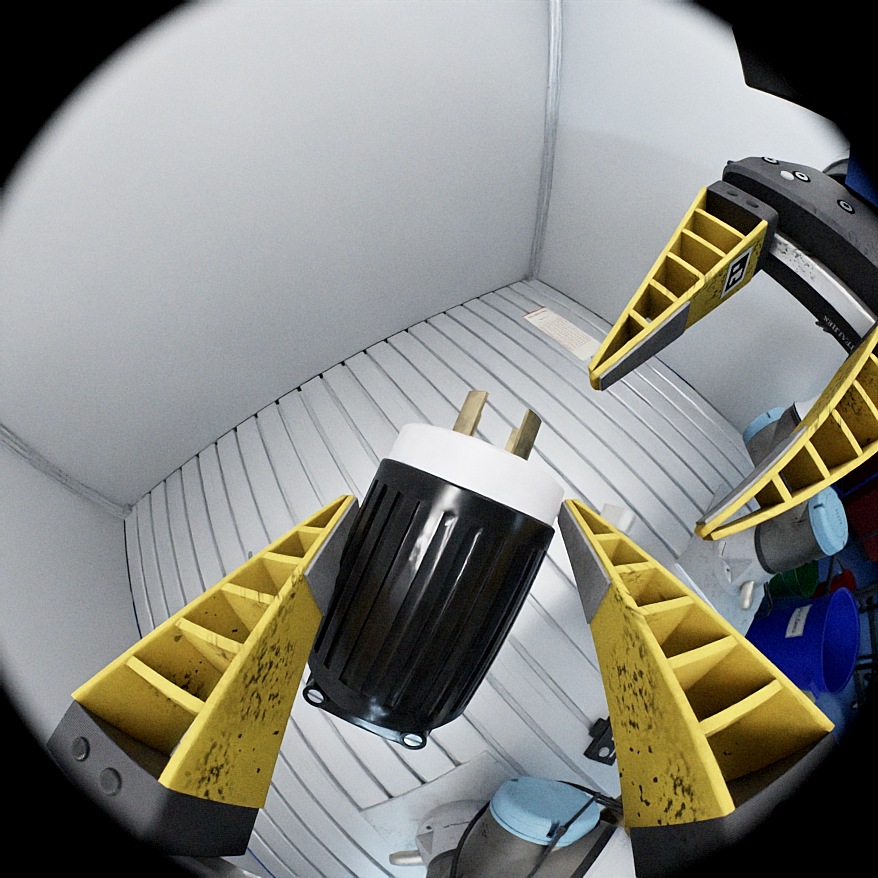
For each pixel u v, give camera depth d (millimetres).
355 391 550
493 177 459
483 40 202
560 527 91
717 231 57
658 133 255
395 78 229
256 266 355
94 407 279
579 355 575
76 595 200
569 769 205
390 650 60
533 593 348
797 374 281
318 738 244
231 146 202
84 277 172
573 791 117
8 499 126
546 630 320
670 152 266
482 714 266
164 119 116
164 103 99
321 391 557
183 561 376
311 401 545
